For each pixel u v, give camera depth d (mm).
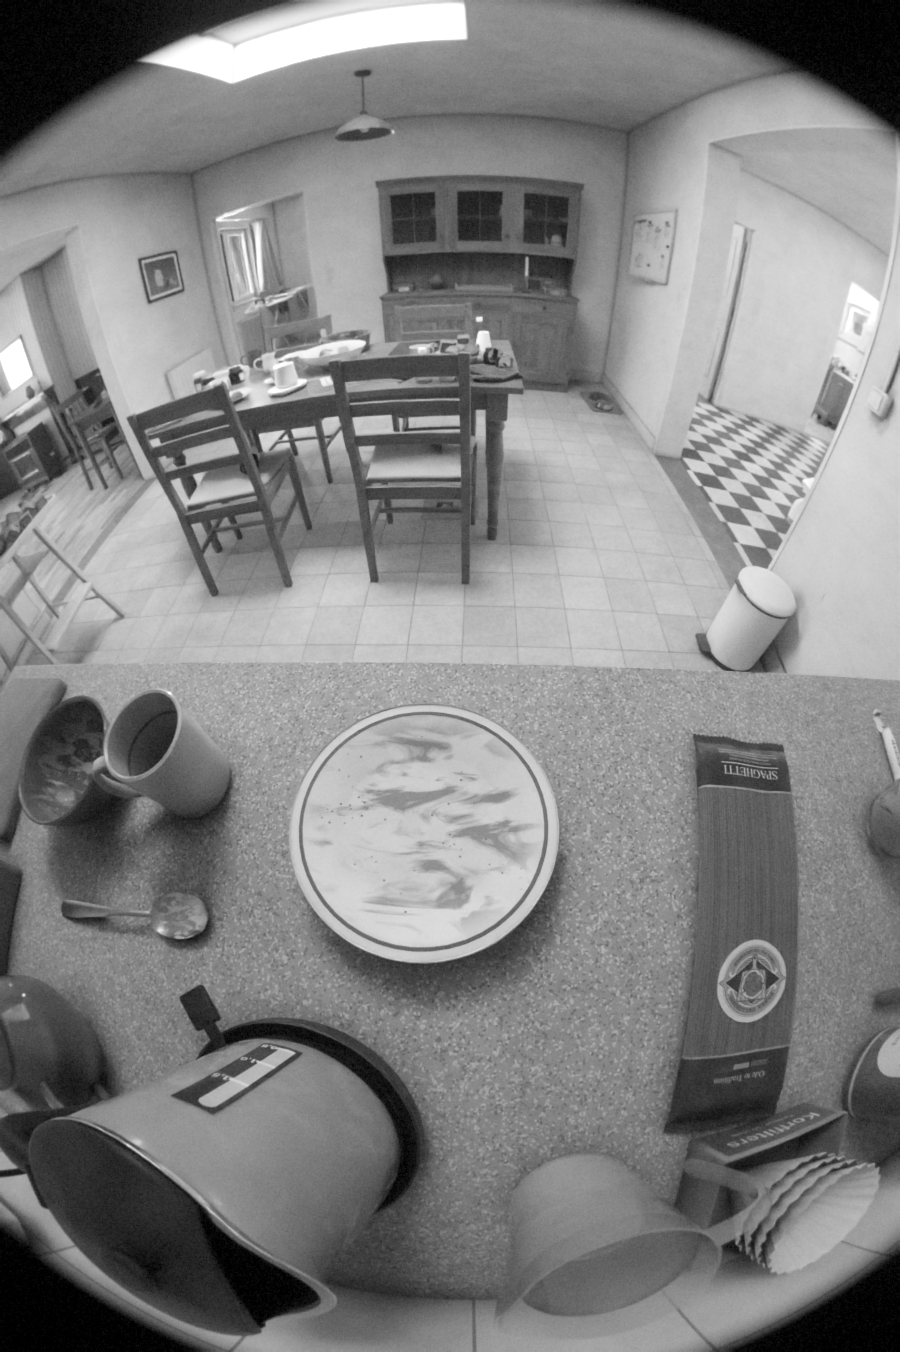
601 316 2853
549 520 2047
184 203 1440
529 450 2491
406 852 302
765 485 2468
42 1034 140
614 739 378
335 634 1644
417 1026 251
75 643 1677
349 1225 83
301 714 394
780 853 291
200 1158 70
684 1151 173
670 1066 222
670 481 2348
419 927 267
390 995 264
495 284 2670
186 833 326
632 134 1138
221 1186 62
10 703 379
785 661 1407
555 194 1750
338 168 1604
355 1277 101
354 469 1390
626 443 2630
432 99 906
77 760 345
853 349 3127
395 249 2230
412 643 1613
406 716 352
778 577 1312
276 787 354
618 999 258
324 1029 234
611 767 363
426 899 284
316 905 268
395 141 1418
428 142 1450
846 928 259
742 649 1419
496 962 279
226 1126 97
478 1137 200
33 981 178
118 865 303
